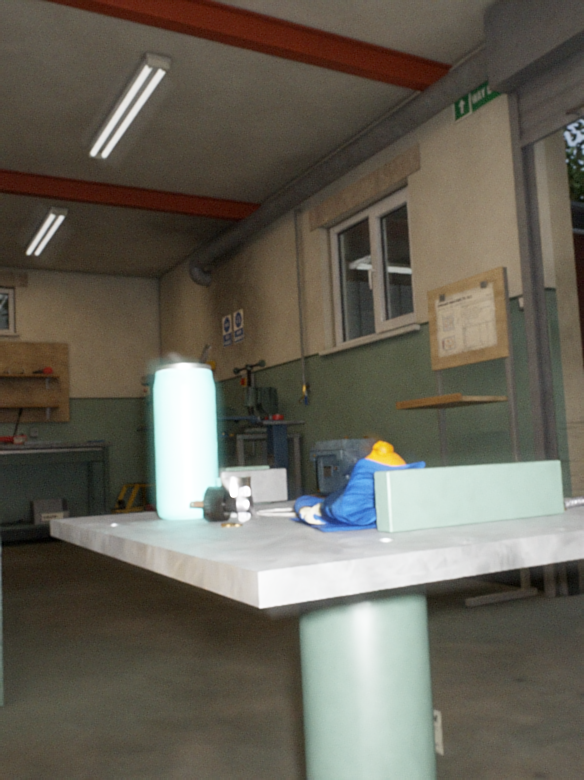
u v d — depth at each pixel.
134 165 5.088
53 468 7.465
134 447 7.880
